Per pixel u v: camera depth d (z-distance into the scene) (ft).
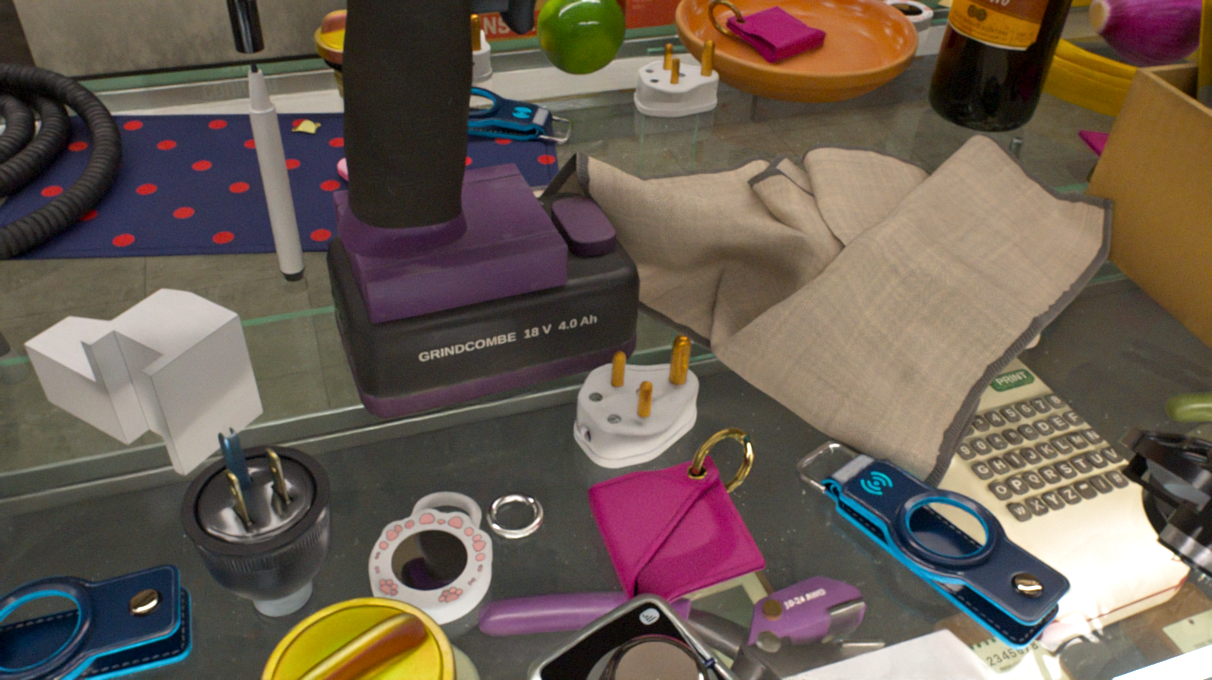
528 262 1.226
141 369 1.178
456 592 1.058
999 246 1.558
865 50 2.207
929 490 1.196
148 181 1.699
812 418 1.280
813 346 1.292
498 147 1.843
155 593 1.016
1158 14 2.114
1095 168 1.655
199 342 1.148
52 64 7.864
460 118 1.138
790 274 1.406
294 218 1.449
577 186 1.453
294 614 1.055
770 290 1.477
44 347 1.226
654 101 1.953
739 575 1.095
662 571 1.089
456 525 1.126
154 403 1.134
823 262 1.367
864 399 1.274
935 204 1.575
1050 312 1.459
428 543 1.107
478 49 2.017
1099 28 2.192
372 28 1.036
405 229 1.187
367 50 1.050
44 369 1.240
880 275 1.375
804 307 1.303
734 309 1.459
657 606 1.028
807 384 1.281
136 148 1.781
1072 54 2.080
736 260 1.516
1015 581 1.080
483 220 1.269
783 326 1.299
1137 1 2.131
